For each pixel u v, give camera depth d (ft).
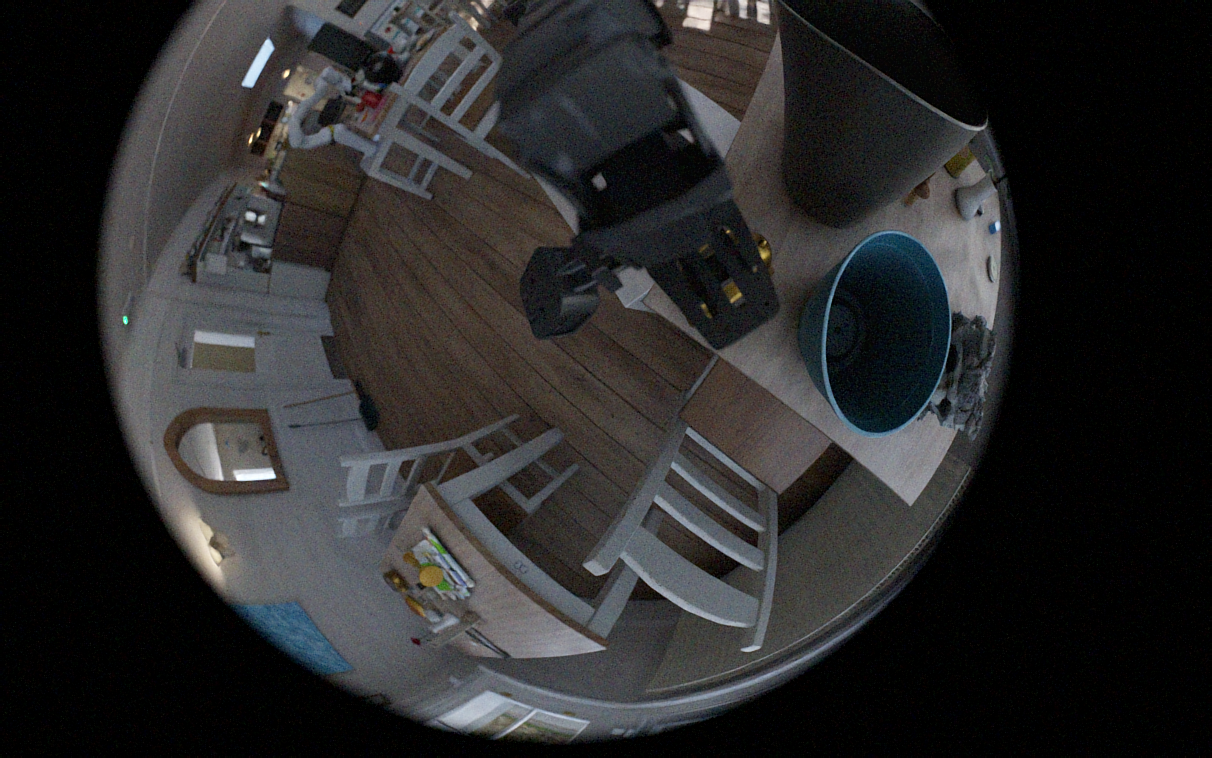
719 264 0.489
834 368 0.803
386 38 10.348
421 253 6.298
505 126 0.238
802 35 0.266
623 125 0.243
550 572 3.616
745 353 1.041
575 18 0.226
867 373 0.623
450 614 1.612
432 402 5.523
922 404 0.259
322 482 4.221
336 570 2.407
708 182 0.252
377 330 7.092
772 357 0.976
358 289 8.082
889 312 0.579
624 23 0.291
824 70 0.288
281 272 8.033
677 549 2.766
